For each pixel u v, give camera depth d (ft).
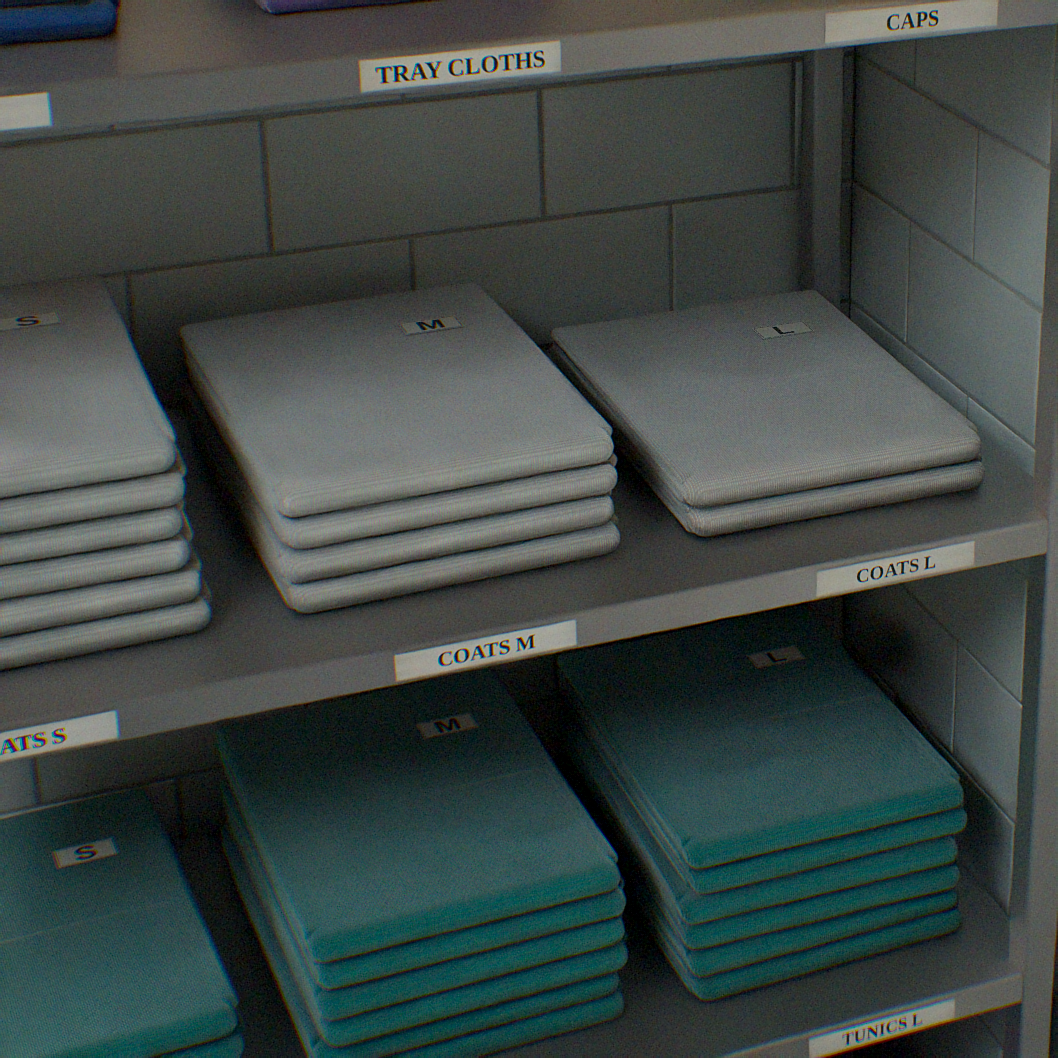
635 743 5.648
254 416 4.861
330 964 4.979
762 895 5.364
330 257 5.631
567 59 4.283
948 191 5.636
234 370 5.081
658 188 5.917
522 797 5.429
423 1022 5.102
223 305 5.565
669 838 5.366
